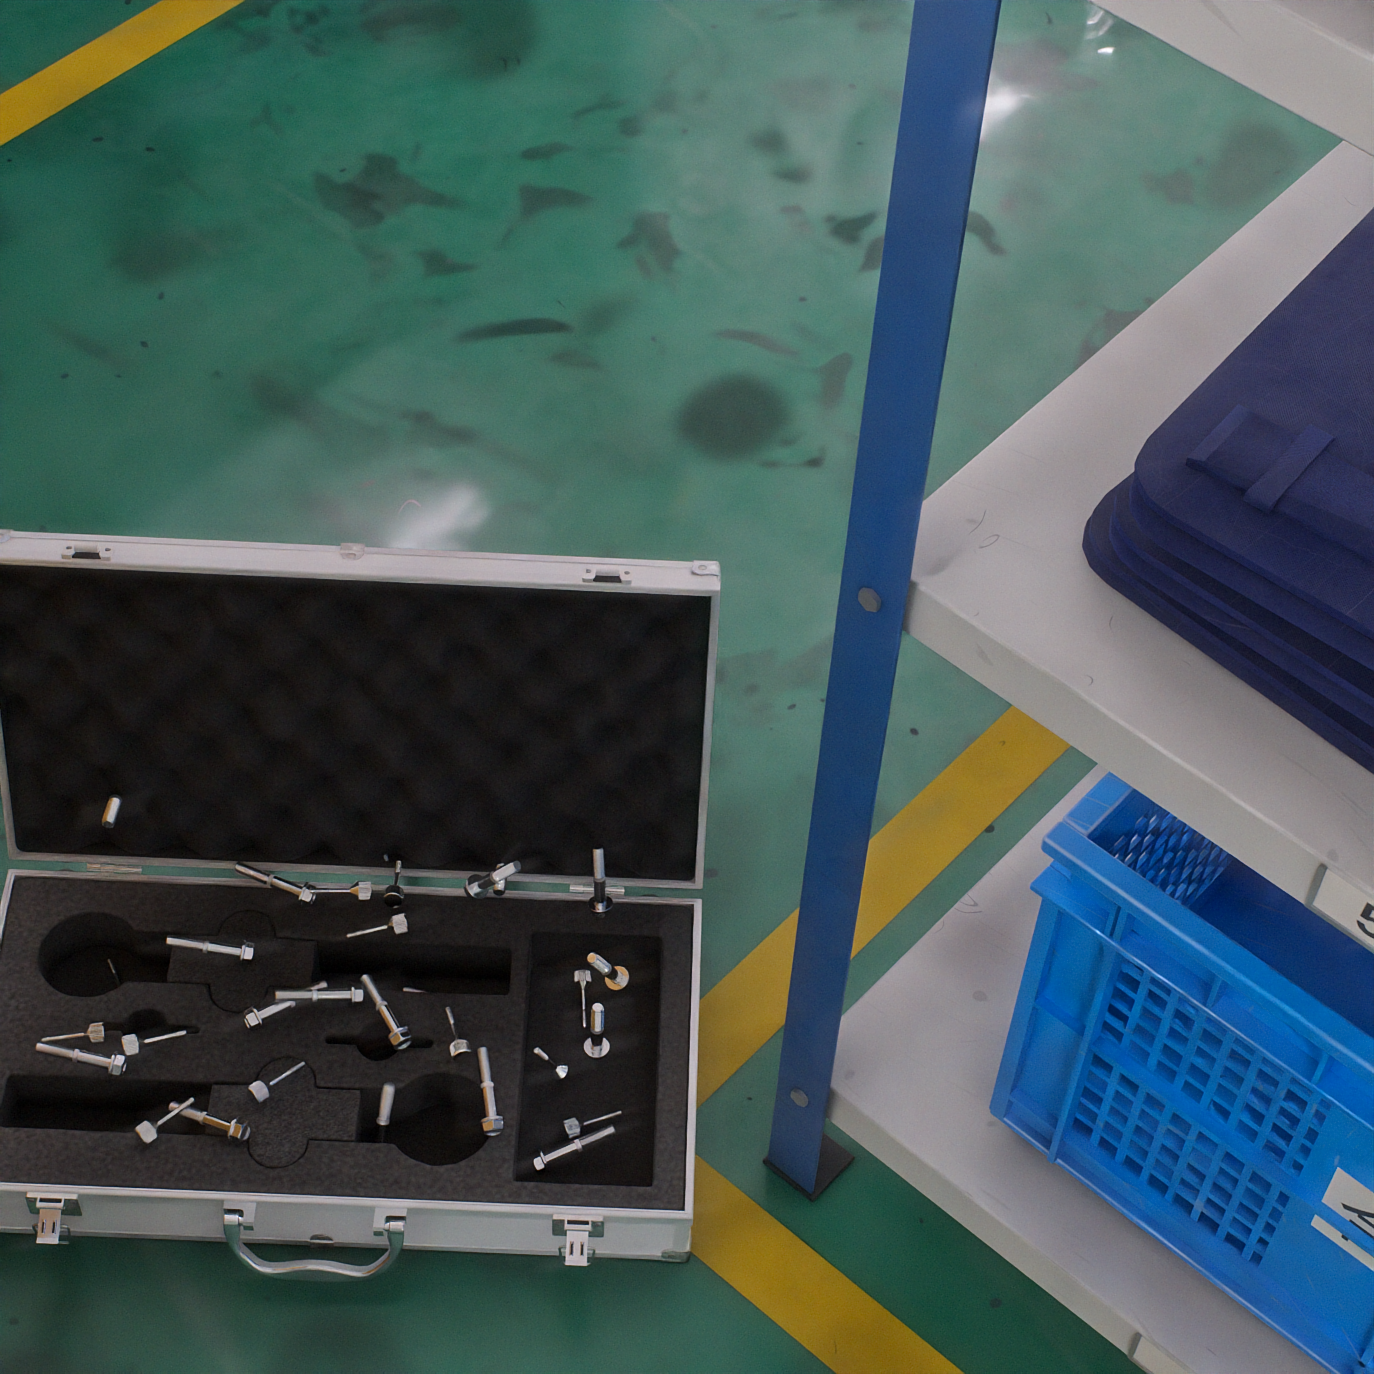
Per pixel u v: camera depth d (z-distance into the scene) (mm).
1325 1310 1378
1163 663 1141
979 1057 1524
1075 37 2301
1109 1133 1428
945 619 1164
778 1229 1583
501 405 1999
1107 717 1124
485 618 1563
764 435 1988
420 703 1597
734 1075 1648
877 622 1189
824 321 2069
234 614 1556
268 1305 1541
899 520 1133
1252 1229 1381
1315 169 1347
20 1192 1519
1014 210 2158
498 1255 1567
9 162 2148
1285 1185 1323
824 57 2271
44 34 2250
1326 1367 1397
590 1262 1536
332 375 2012
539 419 1992
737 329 2060
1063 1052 1407
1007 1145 1489
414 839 1653
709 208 2146
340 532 1914
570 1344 1534
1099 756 1145
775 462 1974
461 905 1651
